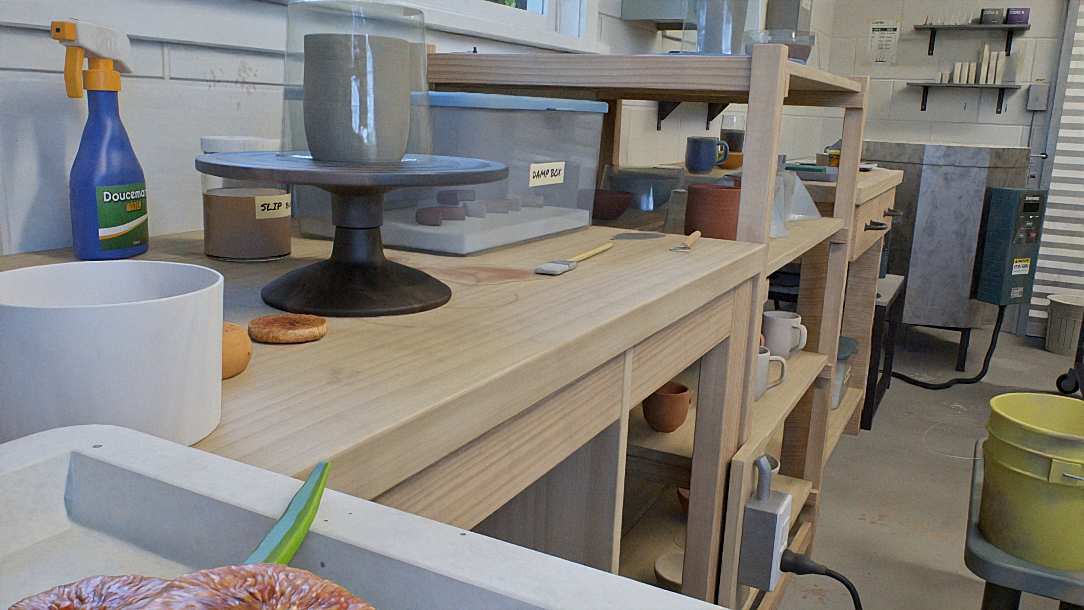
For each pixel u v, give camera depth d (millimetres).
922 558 2052
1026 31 4099
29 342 361
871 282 2728
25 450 276
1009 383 3485
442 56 1341
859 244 2073
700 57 1156
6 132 848
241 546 247
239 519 247
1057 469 1124
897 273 3560
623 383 771
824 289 2015
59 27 775
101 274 457
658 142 2455
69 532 270
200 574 190
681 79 1173
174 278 461
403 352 579
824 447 1957
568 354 631
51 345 361
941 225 3467
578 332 650
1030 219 3386
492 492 581
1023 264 3428
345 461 417
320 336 597
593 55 1226
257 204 855
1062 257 4148
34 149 875
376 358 563
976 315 3551
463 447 539
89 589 223
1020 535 1177
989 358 3488
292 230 1093
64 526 272
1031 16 4079
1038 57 4094
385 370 539
